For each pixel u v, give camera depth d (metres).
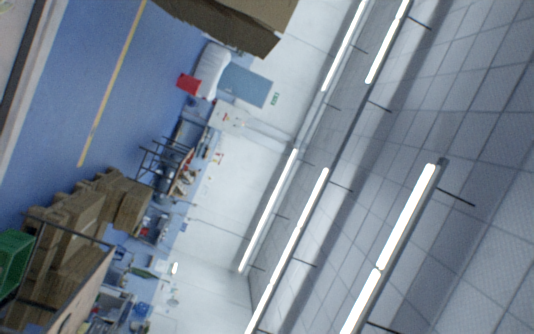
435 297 3.788
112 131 4.216
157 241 10.446
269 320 8.173
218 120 10.361
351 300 5.302
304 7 10.348
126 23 3.184
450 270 3.739
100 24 2.677
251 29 2.849
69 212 3.106
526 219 3.160
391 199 5.410
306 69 10.660
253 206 11.185
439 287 3.793
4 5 0.433
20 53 0.508
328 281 6.240
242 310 9.396
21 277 2.695
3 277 2.385
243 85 10.521
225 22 2.876
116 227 4.156
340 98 10.064
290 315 7.169
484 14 5.073
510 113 3.848
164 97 6.629
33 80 0.578
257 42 3.118
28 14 0.496
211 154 10.752
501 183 3.581
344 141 6.558
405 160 5.486
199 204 10.969
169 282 9.010
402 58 7.152
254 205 11.184
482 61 4.675
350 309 5.227
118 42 3.192
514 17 4.420
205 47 8.797
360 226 5.964
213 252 11.286
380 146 6.488
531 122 3.538
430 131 5.173
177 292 8.849
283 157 11.034
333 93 10.728
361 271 5.372
